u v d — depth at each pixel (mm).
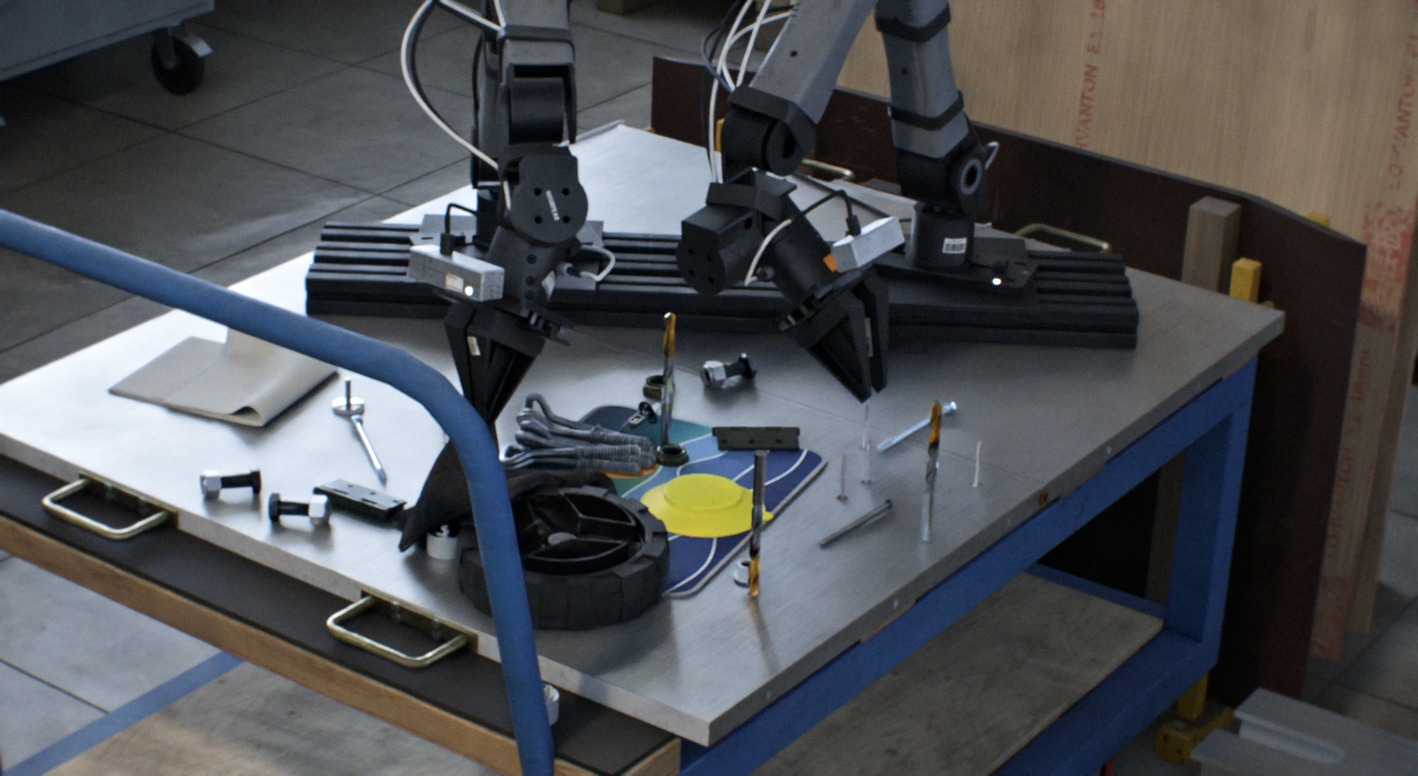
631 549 2401
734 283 2650
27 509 2552
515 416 2716
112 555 2480
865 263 2624
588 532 2422
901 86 2828
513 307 2394
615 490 2537
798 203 3251
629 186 3281
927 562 2479
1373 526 3507
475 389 2435
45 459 2613
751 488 2591
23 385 2738
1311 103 3331
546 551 2368
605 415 2720
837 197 3273
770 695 2295
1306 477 3204
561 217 2349
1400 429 3453
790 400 2771
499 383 2448
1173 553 3342
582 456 2597
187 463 2600
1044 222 3358
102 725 2922
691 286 2660
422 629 2377
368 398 2740
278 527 2494
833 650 2363
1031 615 3185
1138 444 2856
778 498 2575
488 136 2826
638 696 2261
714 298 2899
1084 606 3208
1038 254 3028
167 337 2853
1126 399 2800
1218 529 3108
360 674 2327
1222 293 3215
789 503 2572
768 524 2534
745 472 2620
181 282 2159
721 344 2885
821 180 3529
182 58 5367
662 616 2377
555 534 2417
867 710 2988
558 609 2336
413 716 2300
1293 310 3166
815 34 2655
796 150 2657
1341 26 3284
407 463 2617
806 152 2668
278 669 2381
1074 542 3477
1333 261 3099
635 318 2910
